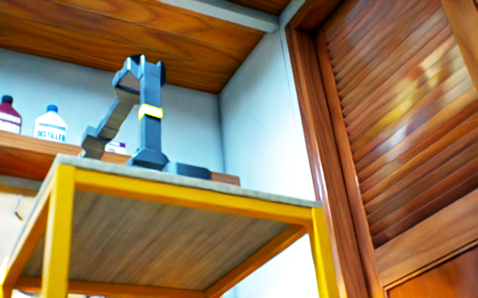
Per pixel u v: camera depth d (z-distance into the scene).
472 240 1.372
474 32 1.487
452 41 1.560
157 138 1.221
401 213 1.607
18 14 2.092
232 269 1.240
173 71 2.483
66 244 0.767
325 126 1.932
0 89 2.132
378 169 1.735
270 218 0.986
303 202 1.016
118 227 1.017
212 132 2.533
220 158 2.478
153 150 1.197
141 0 2.115
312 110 1.942
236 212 0.954
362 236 1.719
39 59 2.287
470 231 1.382
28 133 2.095
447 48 1.576
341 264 1.650
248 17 2.191
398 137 1.676
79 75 2.342
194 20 2.239
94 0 2.085
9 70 2.193
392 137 1.689
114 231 1.029
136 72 1.311
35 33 2.183
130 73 1.313
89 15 2.143
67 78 2.305
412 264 1.524
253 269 1.183
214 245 1.123
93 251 1.094
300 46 2.097
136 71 1.312
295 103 2.049
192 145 2.440
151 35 2.278
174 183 0.904
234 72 2.546
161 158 1.193
